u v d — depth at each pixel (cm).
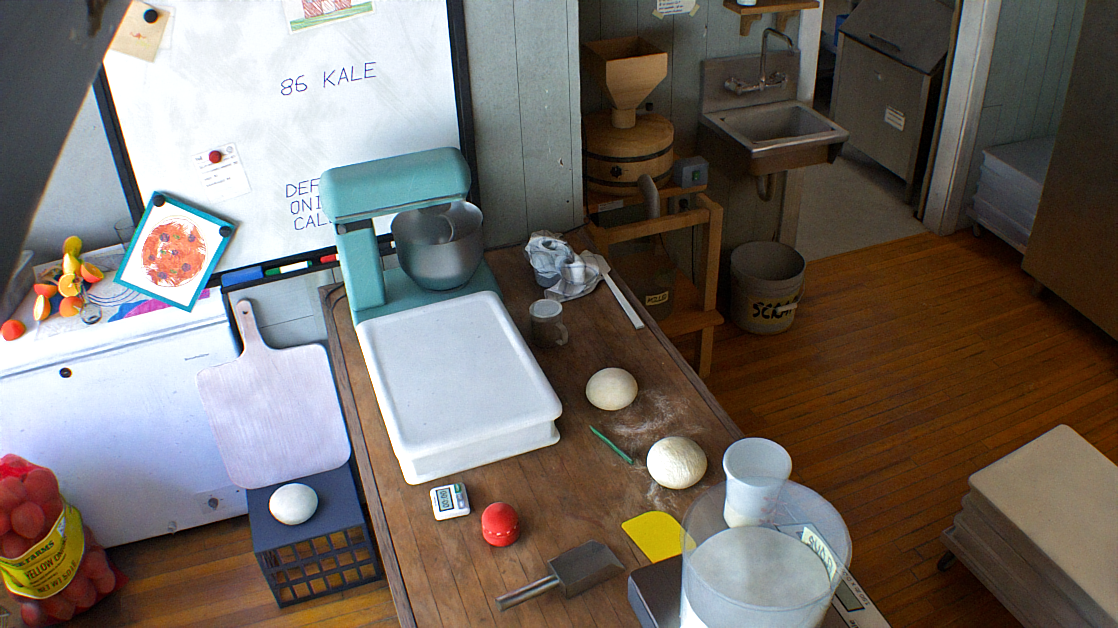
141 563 248.4
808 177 455.3
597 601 135.7
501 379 169.7
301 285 219.9
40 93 16.0
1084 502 209.7
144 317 213.3
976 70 349.6
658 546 144.5
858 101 438.6
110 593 235.5
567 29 208.2
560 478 158.8
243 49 179.9
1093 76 287.3
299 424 236.2
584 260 208.6
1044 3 345.5
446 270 194.6
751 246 347.8
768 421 299.0
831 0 473.2
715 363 326.8
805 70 316.3
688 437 166.9
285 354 225.1
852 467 278.7
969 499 223.5
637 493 155.2
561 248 212.6
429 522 150.4
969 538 224.9
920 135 398.5
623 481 157.8
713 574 118.4
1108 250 301.8
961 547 230.5
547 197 233.8
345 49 189.4
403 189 183.6
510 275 216.7
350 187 180.0
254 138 192.5
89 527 241.5
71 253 237.3
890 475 274.6
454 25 195.9
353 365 188.1
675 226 274.7
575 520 150.2
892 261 383.7
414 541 146.8
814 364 324.3
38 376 207.9
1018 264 379.7
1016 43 352.5
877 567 243.8
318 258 216.3
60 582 210.6
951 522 256.0
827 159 311.1
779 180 344.8
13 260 12.9
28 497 202.1
